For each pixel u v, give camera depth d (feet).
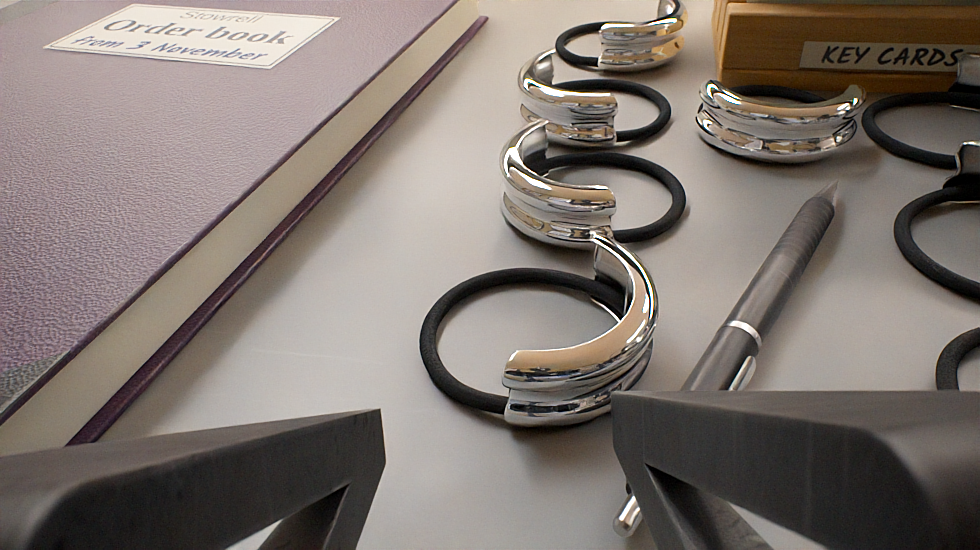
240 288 0.655
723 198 0.728
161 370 0.572
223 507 0.215
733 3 0.895
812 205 0.659
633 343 0.486
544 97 0.799
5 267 0.566
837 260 0.640
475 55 1.063
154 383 0.566
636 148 0.818
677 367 0.549
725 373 0.501
